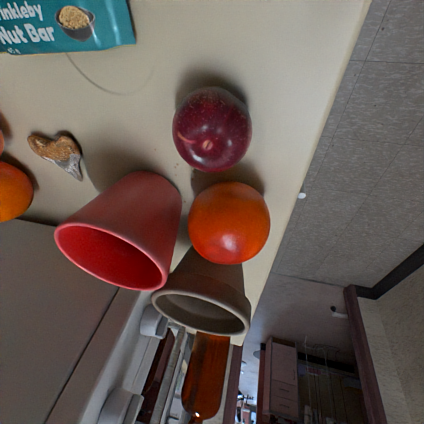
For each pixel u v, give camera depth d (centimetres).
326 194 126.6
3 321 24.8
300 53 13.8
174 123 14.8
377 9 71.7
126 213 17.8
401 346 141.9
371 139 100.2
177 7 13.5
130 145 21.9
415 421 123.7
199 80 16.2
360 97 89.8
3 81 20.0
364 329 159.1
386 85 85.1
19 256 30.9
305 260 175.0
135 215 18.1
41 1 13.2
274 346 310.2
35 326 24.4
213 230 17.1
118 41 14.7
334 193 124.9
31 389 20.6
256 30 13.5
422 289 133.0
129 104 18.8
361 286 181.9
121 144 22.0
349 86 88.0
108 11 13.6
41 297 26.7
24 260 30.4
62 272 29.1
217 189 18.3
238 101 14.4
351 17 12.2
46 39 14.7
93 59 16.8
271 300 238.9
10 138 25.0
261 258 30.6
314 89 15.0
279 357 300.9
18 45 15.4
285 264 185.1
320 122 16.4
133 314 26.2
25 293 27.1
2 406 19.7
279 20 12.9
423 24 71.7
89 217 16.6
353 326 166.6
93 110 20.0
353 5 11.8
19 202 26.5
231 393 134.1
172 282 21.8
